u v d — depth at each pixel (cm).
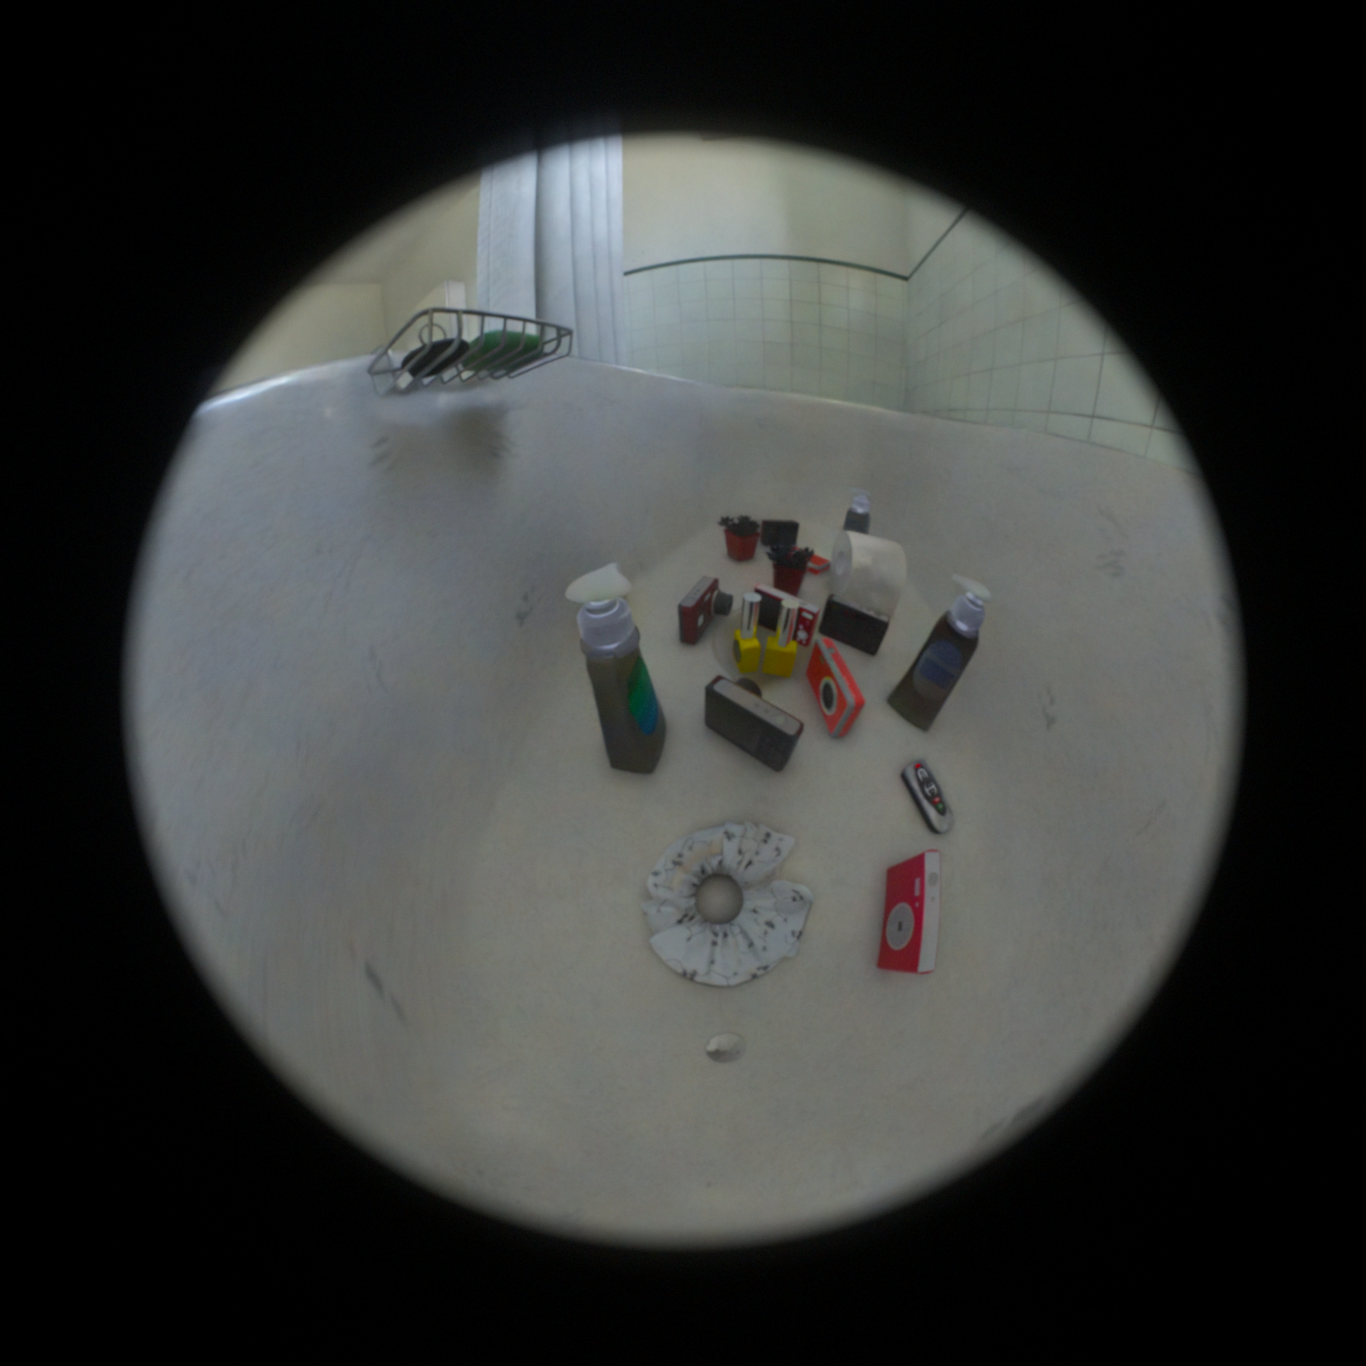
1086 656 11.6
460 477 17.5
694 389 49.0
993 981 7.8
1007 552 24.2
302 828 6.7
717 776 27.1
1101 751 8.5
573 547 35.2
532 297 14.0
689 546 61.1
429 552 17.3
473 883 18.2
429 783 18.2
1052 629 16.8
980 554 30.8
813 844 22.1
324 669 9.9
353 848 10.1
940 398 37.3
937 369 31.8
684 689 34.4
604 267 15.9
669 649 39.1
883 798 24.0
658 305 52.4
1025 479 16.5
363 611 12.6
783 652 32.5
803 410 57.3
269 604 5.2
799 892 18.6
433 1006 8.3
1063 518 12.0
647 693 24.3
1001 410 18.7
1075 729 12.4
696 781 26.8
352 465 7.8
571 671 35.1
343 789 10.6
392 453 10.4
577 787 26.3
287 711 7.1
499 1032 9.7
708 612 40.2
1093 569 9.3
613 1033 11.7
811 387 70.5
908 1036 8.1
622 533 45.0
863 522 47.5
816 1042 10.2
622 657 19.0
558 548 32.7
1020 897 11.4
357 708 12.6
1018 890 12.1
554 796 25.5
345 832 9.9
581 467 32.5
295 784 7.0
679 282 42.1
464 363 9.1
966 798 21.9
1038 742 17.3
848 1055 8.6
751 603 29.5
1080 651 12.5
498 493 22.3
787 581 45.0
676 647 39.3
